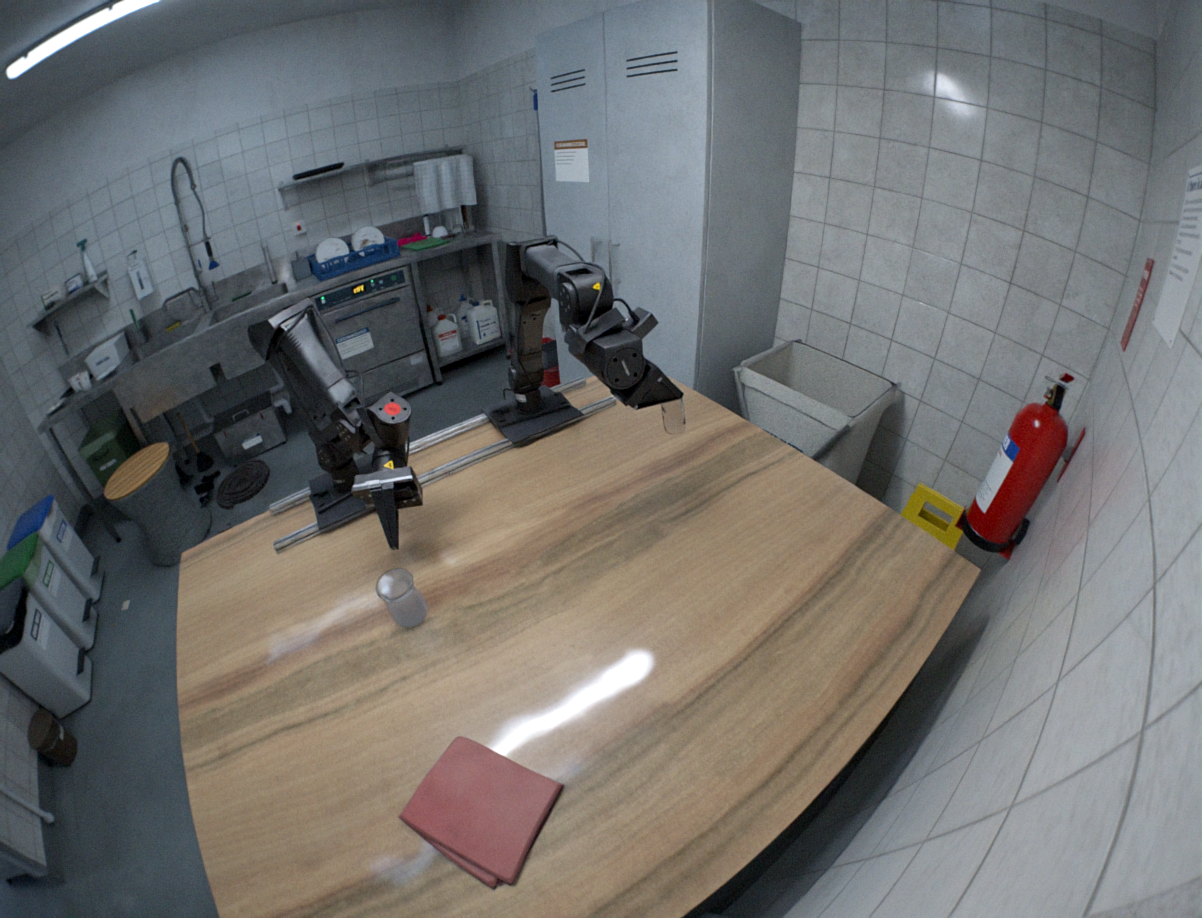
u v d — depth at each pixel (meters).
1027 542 0.815
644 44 0.940
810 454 1.270
